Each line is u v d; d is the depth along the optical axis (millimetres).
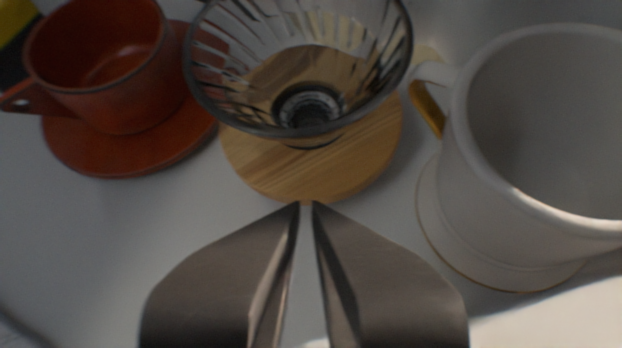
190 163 279
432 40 302
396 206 250
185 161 281
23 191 282
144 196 271
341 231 107
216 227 255
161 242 254
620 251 225
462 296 222
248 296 71
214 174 273
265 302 82
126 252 253
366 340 68
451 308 70
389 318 69
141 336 68
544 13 238
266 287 82
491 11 242
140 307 236
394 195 254
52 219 269
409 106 284
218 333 68
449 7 267
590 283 219
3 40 304
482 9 242
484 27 253
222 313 69
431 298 71
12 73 318
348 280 78
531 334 210
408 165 263
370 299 71
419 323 69
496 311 217
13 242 264
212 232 254
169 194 270
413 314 69
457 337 69
